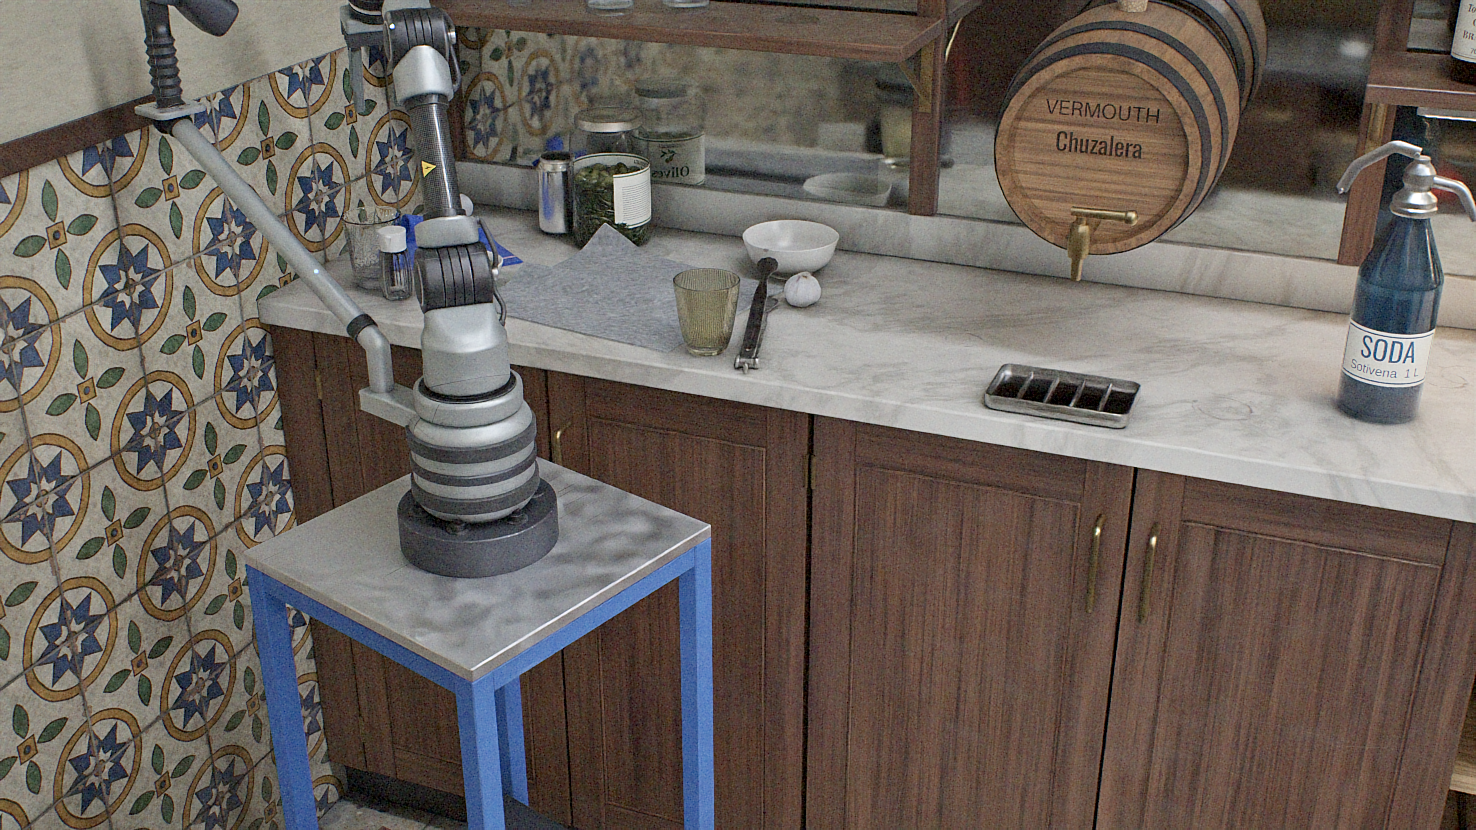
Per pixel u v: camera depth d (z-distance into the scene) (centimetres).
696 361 201.8
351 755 255.1
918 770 213.4
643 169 235.9
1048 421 185.4
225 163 181.2
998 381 193.6
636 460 210.6
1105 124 184.1
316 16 224.9
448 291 165.1
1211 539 184.1
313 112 227.7
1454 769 189.4
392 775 253.0
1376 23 201.0
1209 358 202.2
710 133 242.0
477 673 155.1
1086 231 180.9
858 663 210.1
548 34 245.6
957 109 225.9
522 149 255.6
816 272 231.5
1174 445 179.6
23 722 193.0
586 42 243.7
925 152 228.8
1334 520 177.5
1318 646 184.4
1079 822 206.7
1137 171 184.9
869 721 213.3
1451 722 181.8
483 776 160.0
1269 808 195.4
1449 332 209.8
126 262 197.2
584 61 245.2
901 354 203.7
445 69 167.6
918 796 215.2
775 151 239.1
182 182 204.4
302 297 222.9
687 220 248.1
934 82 224.2
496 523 171.4
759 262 216.6
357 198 241.1
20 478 186.4
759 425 201.0
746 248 228.7
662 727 227.7
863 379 196.5
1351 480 173.1
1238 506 181.1
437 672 158.4
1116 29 185.3
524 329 211.8
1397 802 188.3
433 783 250.2
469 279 165.5
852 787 218.9
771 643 214.0
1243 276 218.9
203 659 223.7
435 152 166.4
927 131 227.4
